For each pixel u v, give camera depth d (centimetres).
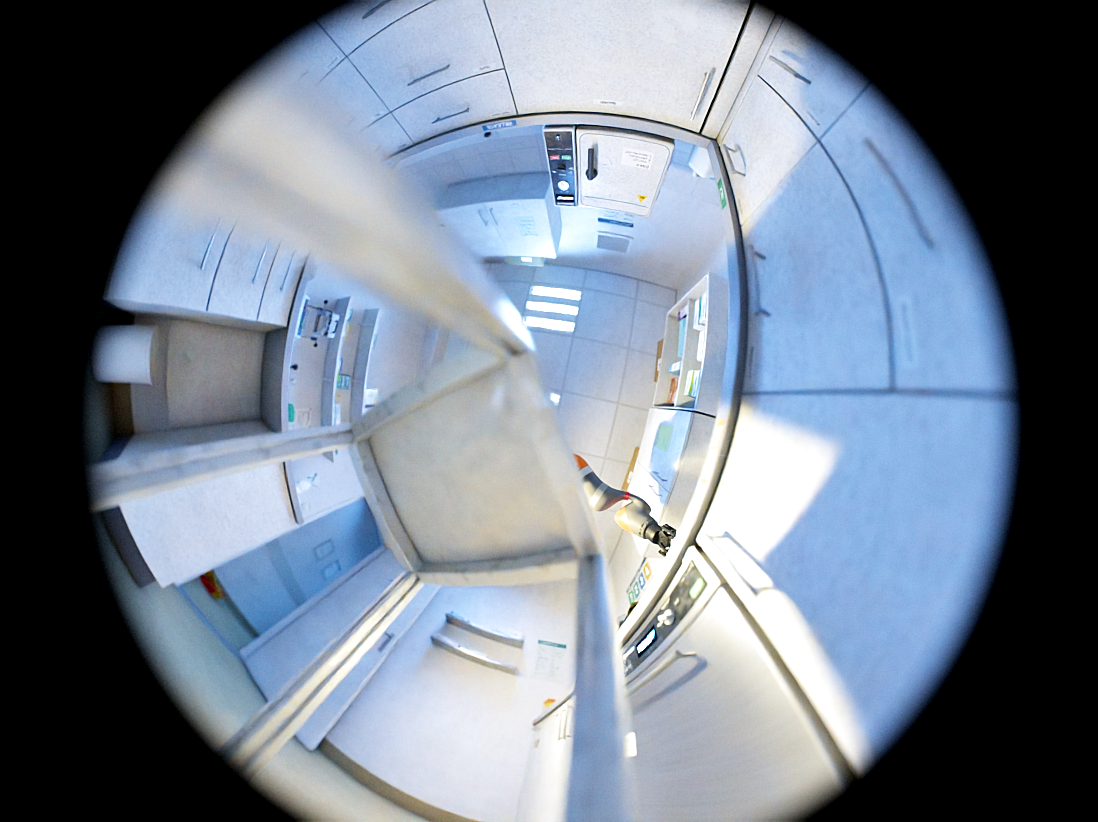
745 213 20.3
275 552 95.3
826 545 8.4
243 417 43.7
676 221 95.9
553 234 120.8
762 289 21.6
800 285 13.6
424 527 34.6
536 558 30.2
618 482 216.7
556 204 66.0
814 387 13.6
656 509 101.1
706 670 13.5
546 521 30.8
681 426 95.9
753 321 25.1
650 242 128.3
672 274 160.4
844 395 9.4
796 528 12.9
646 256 148.1
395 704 47.0
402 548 32.6
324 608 80.4
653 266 159.1
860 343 6.8
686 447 90.1
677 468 92.0
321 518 172.6
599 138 30.1
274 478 46.1
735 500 25.3
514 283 206.8
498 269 206.8
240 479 29.1
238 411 40.2
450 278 8.3
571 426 216.7
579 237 145.8
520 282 205.7
